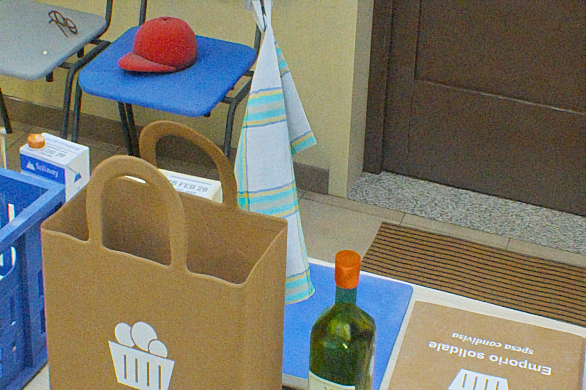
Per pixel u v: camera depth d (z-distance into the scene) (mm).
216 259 1516
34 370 1680
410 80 3791
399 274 3437
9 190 1687
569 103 3653
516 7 3599
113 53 3450
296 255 1501
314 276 1931
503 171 3797
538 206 3810
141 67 3315
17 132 4053
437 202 3800
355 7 3542
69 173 1878
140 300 1391
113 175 1338
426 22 3714
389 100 3842
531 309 3325
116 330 1424
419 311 1847
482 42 3676
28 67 3370
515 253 3555
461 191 3866
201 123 3875
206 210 1493
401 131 3868
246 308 1358
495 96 3714
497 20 3634
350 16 3558
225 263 1512
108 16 3671
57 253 1416
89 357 1457
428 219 3711
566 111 3653
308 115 3729
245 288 1343
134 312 1402
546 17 3579
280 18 3639
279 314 1481
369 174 3930
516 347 1782
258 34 3532
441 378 1710
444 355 1757
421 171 3896
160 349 1409
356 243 3574
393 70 3798
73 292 1430
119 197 1537
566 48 3593
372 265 3462
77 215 1493
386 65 3775
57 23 3613
